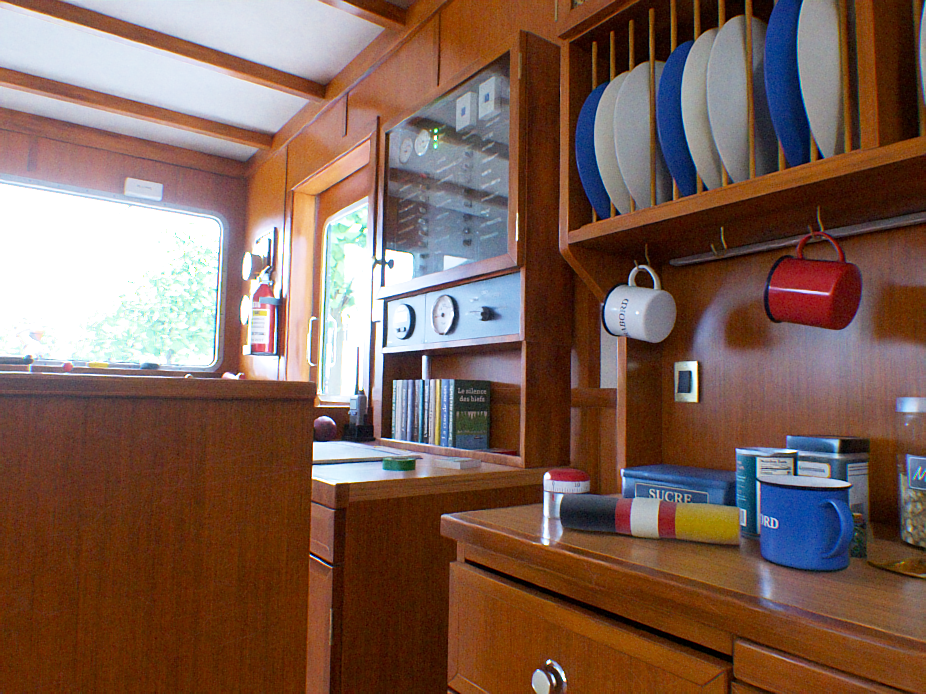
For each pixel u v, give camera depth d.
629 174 0.890
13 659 0.634
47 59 2.269
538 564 0.680
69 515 0.671
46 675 0.650
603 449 1.233
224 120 2.784
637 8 0.903
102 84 2.459
